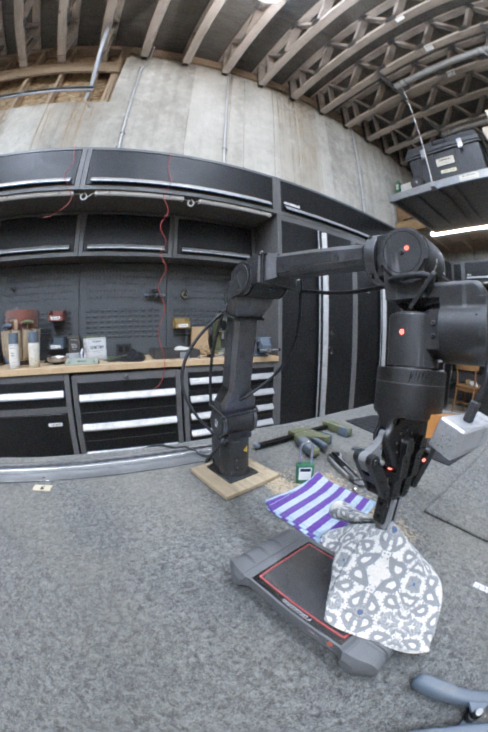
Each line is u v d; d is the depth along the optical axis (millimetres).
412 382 214
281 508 456
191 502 478
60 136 1389
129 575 279
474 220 2179
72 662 123
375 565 218
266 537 384
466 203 1836
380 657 132
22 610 161
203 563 322
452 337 188
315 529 390
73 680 101
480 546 263
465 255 3366
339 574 235
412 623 158
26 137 1231
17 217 1220
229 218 1870
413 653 139
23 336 1278
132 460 608
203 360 1638
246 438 562
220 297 2196
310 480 532
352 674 137
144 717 85
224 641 195
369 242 252
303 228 1879
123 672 133
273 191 1727
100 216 1510
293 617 205
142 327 1940
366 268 261
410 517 388
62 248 1405
